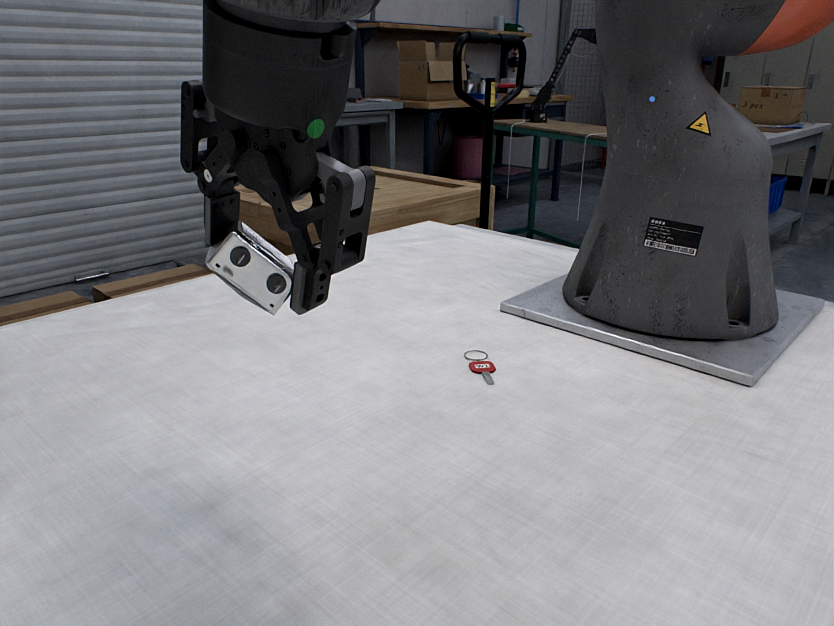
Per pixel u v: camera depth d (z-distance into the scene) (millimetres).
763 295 673
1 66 3045
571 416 536
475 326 719
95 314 743
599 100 7300
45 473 456
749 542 396
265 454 480
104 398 558
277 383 587
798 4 583
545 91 3613
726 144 628
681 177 639
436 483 449
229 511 419
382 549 388
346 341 677
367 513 418
